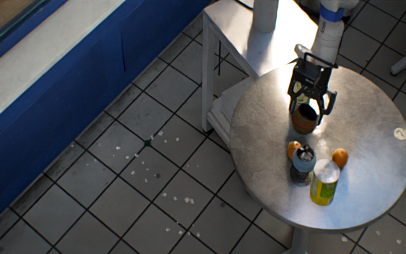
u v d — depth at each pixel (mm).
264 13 2485
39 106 2727
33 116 2722
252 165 2080
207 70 2803
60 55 2700
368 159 2100
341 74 2309
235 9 2621
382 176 2064
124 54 3097
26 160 2806
